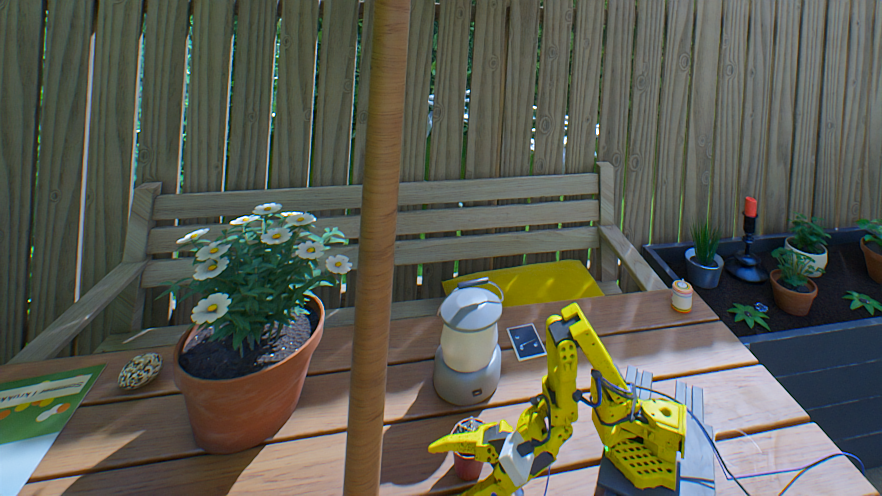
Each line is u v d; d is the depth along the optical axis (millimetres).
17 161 1139
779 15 1620
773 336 1104
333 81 1298
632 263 1197
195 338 667
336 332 830
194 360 627
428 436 640
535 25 1425
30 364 736
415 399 699
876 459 1169
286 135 1273
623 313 909
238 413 594
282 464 595
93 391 691
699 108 1557
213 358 631
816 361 1122
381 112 474
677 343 834
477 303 729
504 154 1410
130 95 1189
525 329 853
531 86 1425
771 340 1093
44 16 1156
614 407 573
